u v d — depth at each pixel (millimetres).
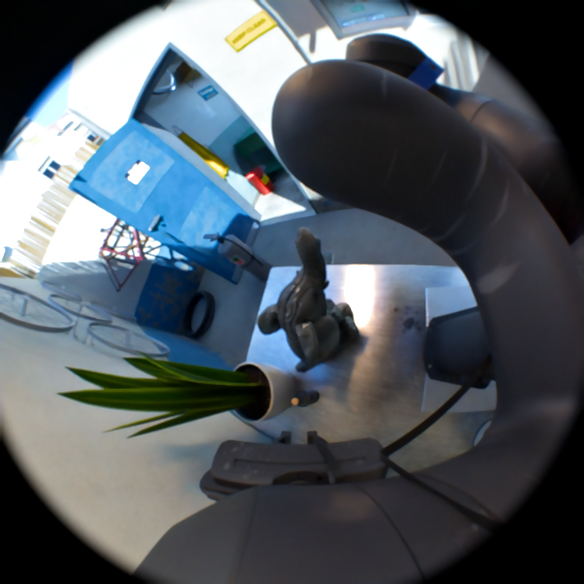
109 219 1457
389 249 1287
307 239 270
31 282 564
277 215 2227
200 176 1523
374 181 75
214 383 265
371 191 81
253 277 2039
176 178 1323
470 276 63
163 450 238
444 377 264
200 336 2230
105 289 1532
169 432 309
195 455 268
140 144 926
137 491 109
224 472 120
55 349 283
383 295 421
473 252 57
